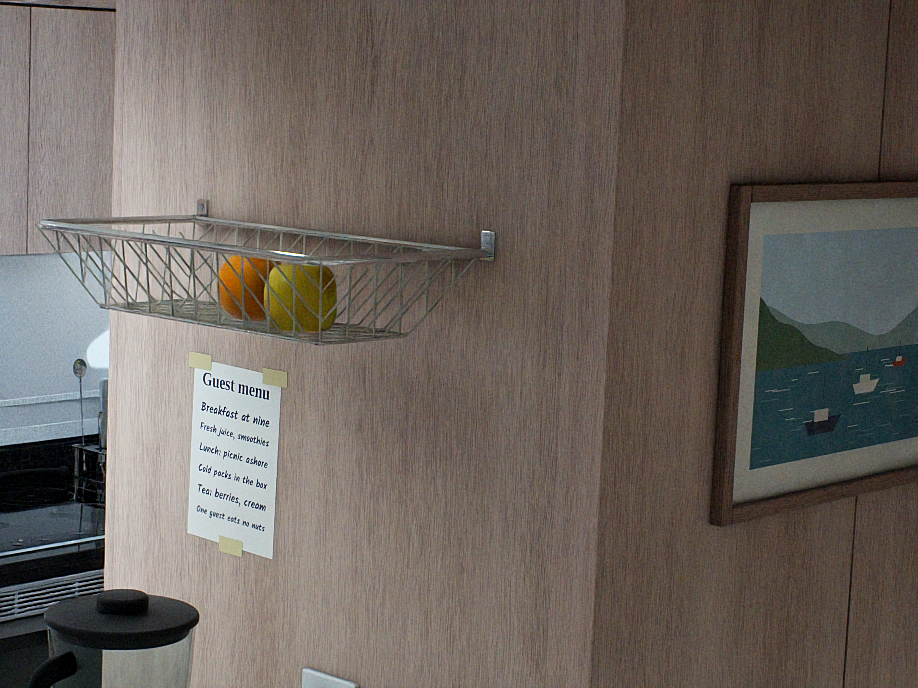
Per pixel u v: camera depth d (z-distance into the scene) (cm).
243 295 203.8
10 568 359.9
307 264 193.2
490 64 207.6
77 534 381.0
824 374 228.1
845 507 236.3
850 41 225.3
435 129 213.2
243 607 238.6
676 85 202.9
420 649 219.8
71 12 400.8
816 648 235.2
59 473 430.7
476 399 211.9
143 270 246.6
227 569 240.0
